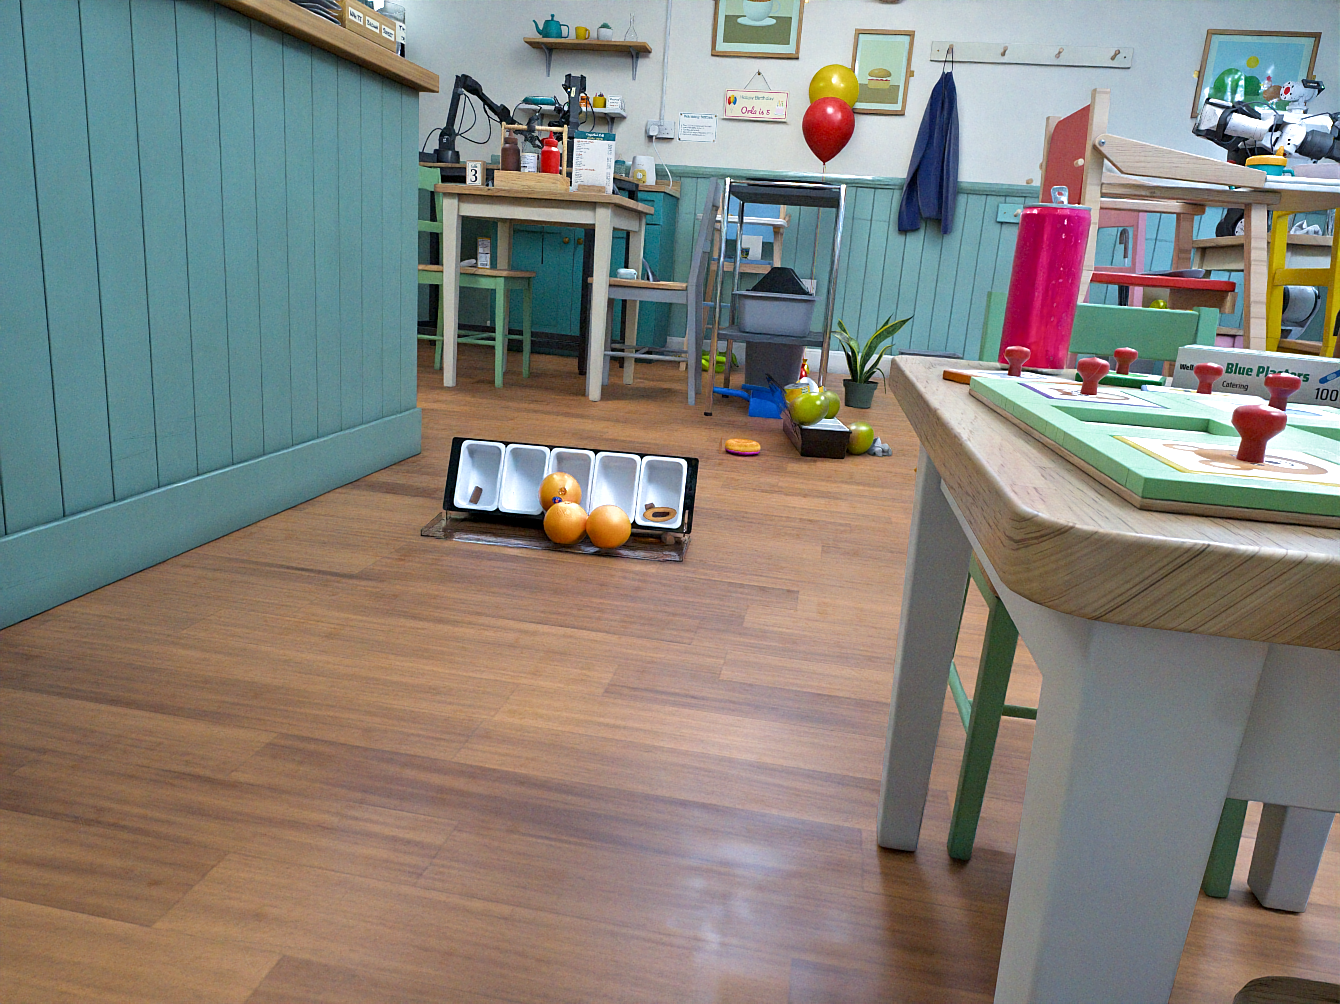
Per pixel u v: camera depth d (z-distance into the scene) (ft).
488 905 2.574
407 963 2.345
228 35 5.117
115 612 4.323
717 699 3.898
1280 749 1.070
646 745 3.486
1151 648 1.016
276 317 5.849
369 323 7.023
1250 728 1.071
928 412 1.772
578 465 6.240
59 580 4.326
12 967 2.242
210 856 2.690
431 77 7.266
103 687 3.620
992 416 1.632
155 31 4.590
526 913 2.553
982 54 15.568
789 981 2.379
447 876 2.680
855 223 16.577
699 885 2.721
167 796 2.958
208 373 5.269
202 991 2.212
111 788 2.978
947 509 2.653
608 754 3.403
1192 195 5.864
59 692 3.557
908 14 15.689
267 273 5.706
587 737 3.512
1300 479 1.032
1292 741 1.066
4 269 3.912
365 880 2.638
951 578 2.700
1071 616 1.107
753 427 10.659
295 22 5.468
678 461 6.001
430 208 16.251
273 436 5.961
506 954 2.399
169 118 4.749
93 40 4.229
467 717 3.596
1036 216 2.433
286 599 4.627
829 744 3.594
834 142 14.681
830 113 14.486
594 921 2.542
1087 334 3.360
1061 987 1.135
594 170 11.230
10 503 4.071
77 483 4.426
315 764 3.199
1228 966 2.549
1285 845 2.735
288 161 5.789
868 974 2.422
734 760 3.426
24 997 2.158
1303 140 10.829
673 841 2.919
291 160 5.818
